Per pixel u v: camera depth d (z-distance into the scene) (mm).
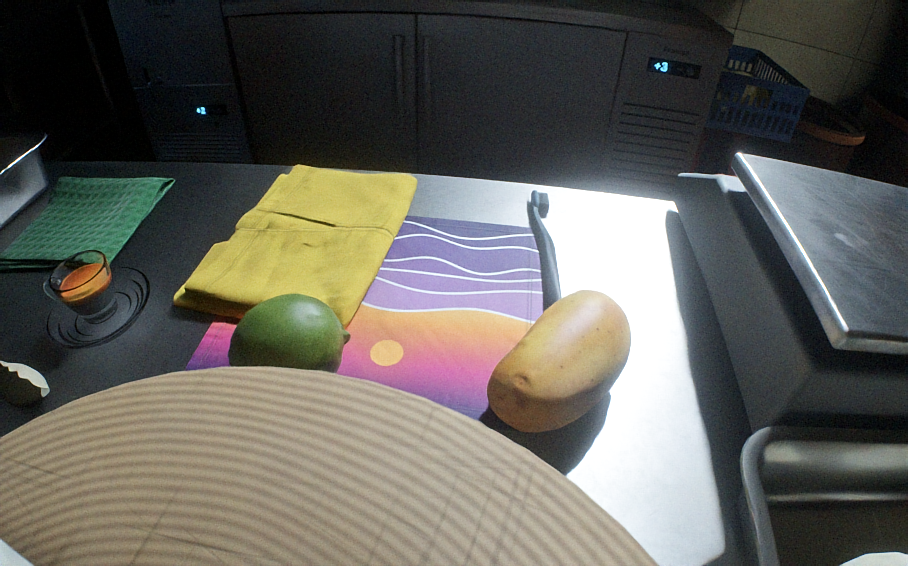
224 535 158
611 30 1218
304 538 160
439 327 340
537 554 158
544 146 1493
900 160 1482
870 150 1585
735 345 301
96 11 1922
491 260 395
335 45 1344
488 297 363
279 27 1316
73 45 1844
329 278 355
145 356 312
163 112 1745
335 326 274
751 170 308
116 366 304
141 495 165
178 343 323
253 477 175
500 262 393
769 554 181
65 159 2226
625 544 159
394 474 179
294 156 1629
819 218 268
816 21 1602
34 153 440
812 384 221
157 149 1871
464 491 175
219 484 172
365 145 1570
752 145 1796
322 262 373
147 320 337
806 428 228
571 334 266
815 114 1762
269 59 1390
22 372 268
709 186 365
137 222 421
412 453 186
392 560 156
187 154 1875
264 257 378
